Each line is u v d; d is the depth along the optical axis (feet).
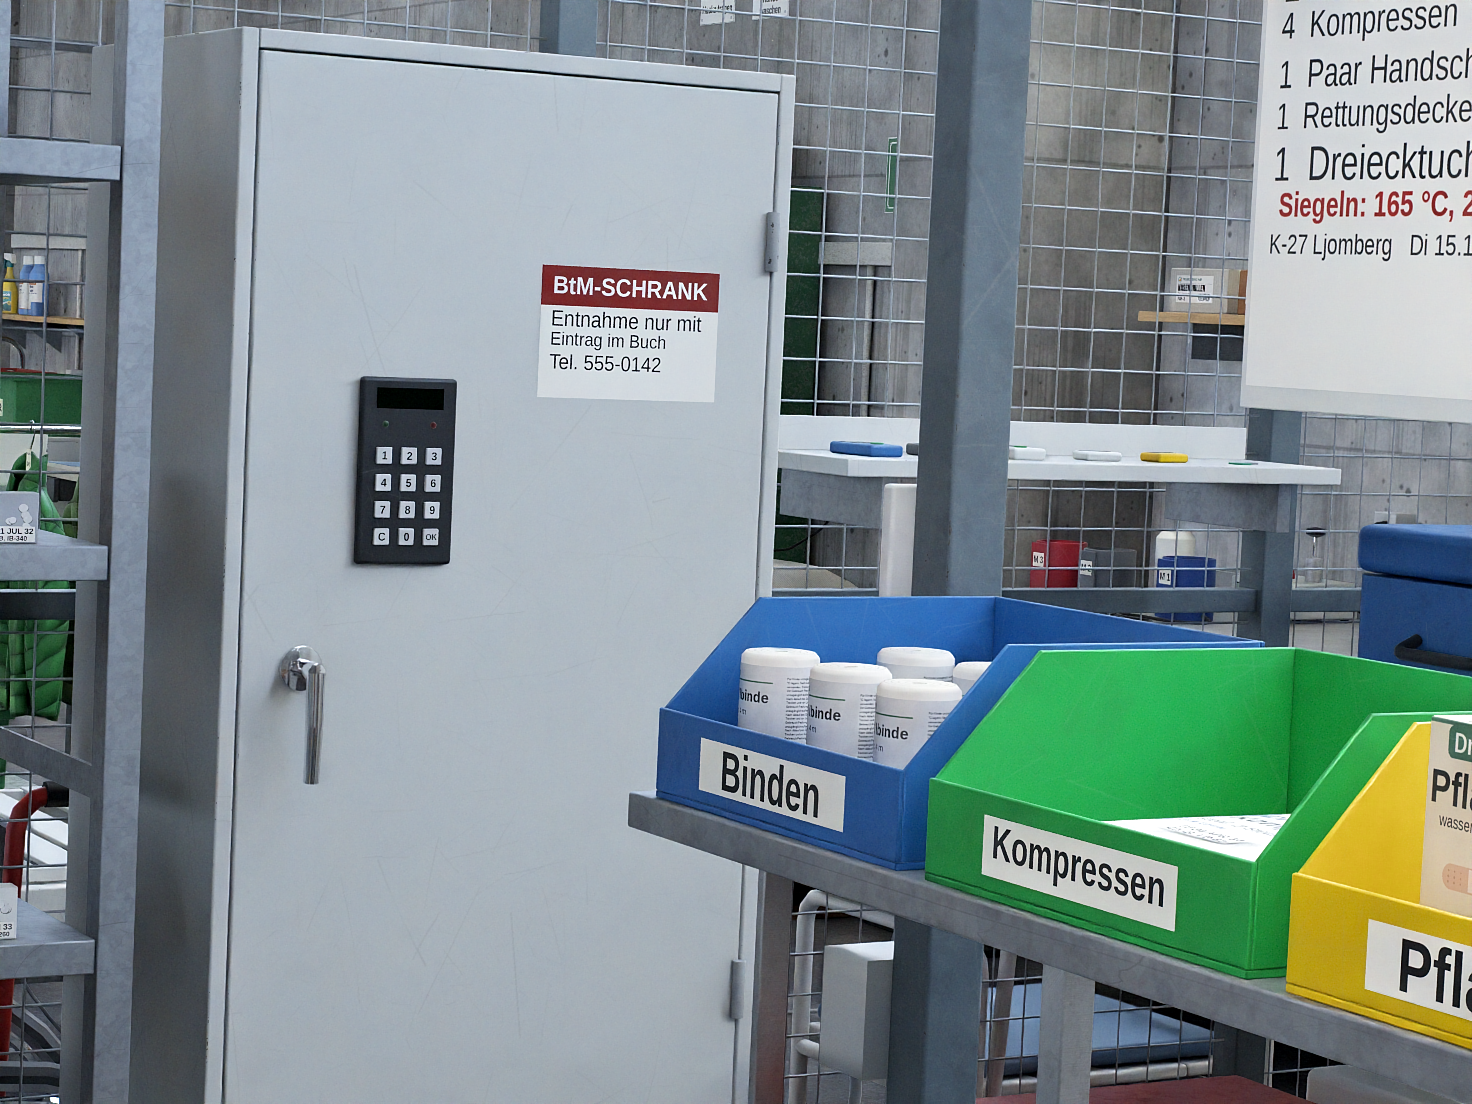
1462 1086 4.166
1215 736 5.507
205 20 43.568
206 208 10.446
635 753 11.090
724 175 11.072
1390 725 4.650
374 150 10.442
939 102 6.413
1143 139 25.686
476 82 10.596
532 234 10.739
